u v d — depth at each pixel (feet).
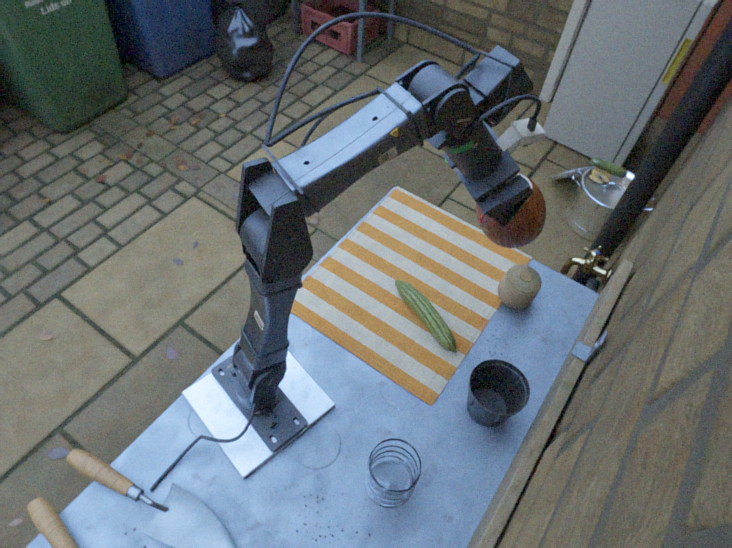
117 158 8.198
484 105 2.055
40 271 6.756
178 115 8.961
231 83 9.644
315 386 2.938
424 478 2.694
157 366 6.015
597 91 7.993
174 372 5.980
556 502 1.715
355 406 2.919
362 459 2.737
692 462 0.917
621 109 7.927
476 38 9.846
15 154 8.158
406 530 2.535
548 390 3.045
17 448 5.350
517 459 2.566
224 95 9.420
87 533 2.447
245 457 2.671
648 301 2.215
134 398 5.761
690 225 2.233
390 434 2.830
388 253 3.623
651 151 4.049
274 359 2.439
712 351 1.126
